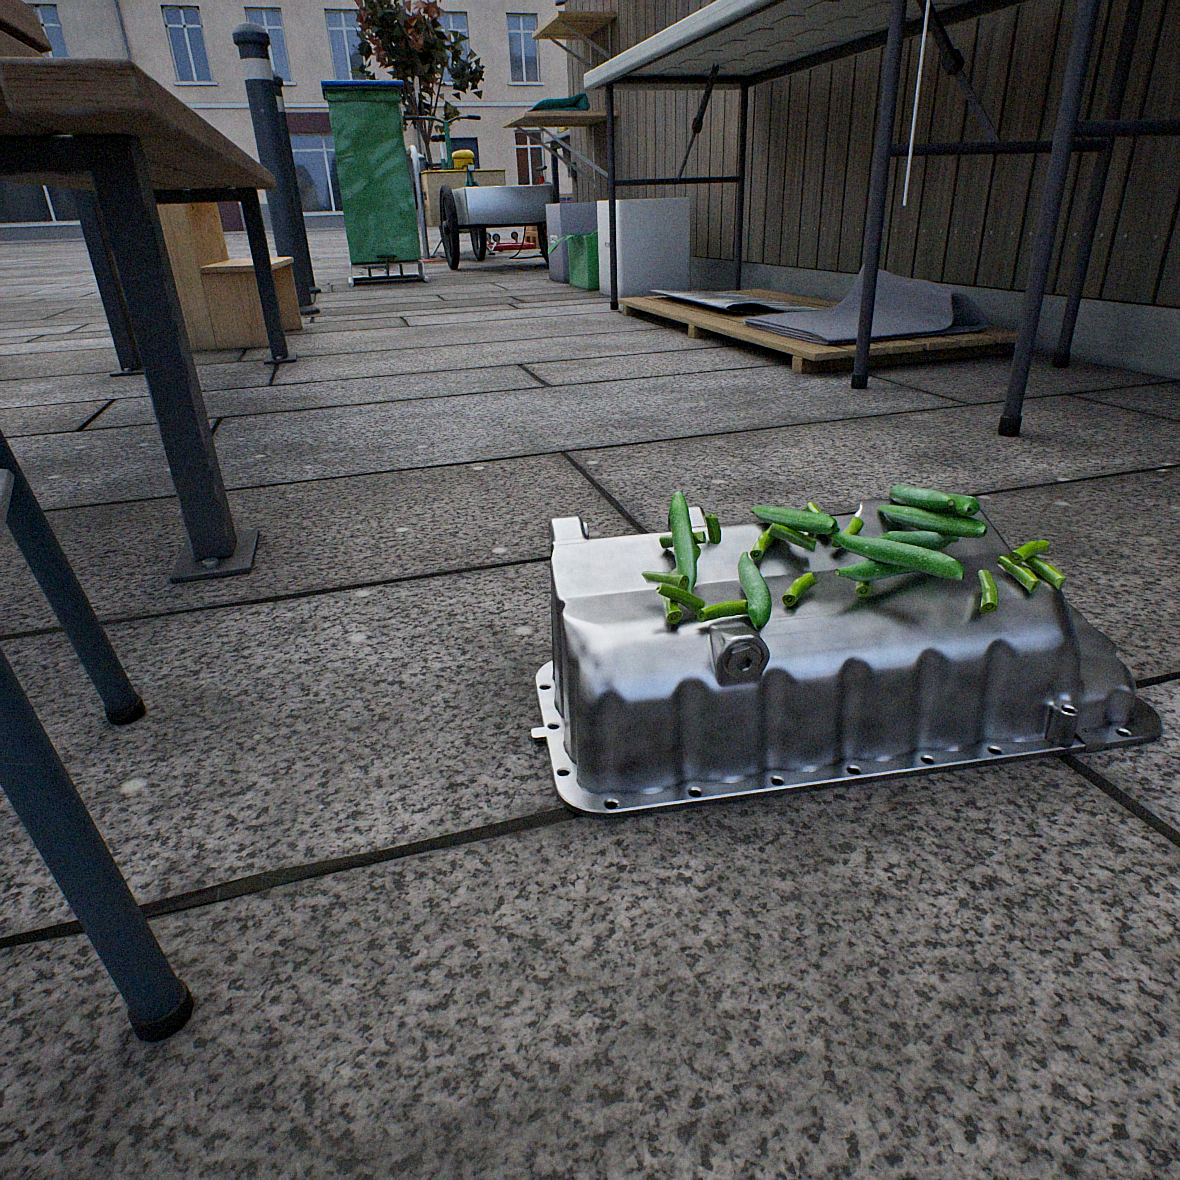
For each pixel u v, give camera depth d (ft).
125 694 1.974
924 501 1.860
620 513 3.285
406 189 13.870
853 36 7.001
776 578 1.837
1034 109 5.811
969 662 1.680
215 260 8.537
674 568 1.853
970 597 1.735
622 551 1.881
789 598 1.696
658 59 7.172
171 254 7.372
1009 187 6.128
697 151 11.050
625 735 1.610
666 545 1.866
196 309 7.595
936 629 1.683
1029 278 3.769
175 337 2.563
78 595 1.821
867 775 1.691
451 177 19.890
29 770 1.040
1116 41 5.151
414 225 14.108
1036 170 5.874
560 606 1.787
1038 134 5.823
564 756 1.783
